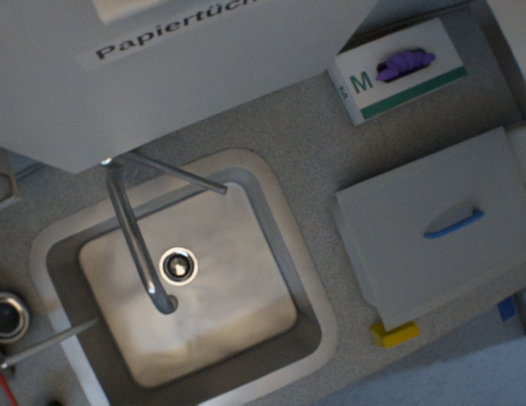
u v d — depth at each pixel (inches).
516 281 34.71
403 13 31.90
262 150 32.75
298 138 33.07
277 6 9.58
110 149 15.85
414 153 34.02
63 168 15.37
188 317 38.68
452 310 33.97
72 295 33.48
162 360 38.30
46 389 30.45
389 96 31.07
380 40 31.16
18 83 7.69
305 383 32.54
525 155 29.51
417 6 31.28
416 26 31.52
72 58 7.83
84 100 10.17
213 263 39.07
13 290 30.46
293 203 32.87
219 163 32.27
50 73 7.98
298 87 33.20
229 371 35.71
